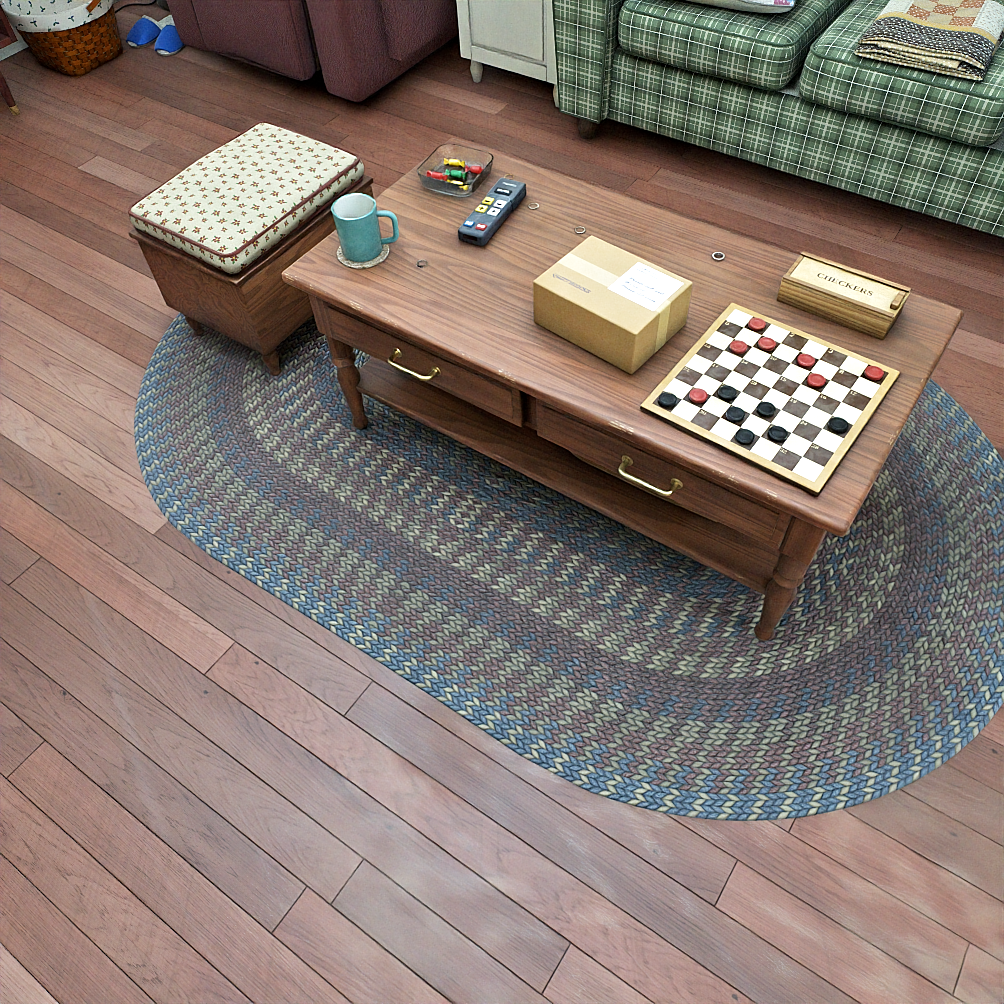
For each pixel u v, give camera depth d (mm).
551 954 1292
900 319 1446
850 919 1302
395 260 1607
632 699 1529
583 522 1768
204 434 1967
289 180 1900
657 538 1571
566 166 2567
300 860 1391
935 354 1392
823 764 1443
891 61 1976
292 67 2728
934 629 1584
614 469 1443
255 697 1569
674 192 2462
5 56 3165
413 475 1865
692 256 1573
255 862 1393
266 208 1838
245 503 1839
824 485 1235
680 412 1325
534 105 2789
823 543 1710
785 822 1392
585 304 1370
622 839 1388
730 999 1246
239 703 1564
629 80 2404
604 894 1340
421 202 1716
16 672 1623
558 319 1430
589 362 1418
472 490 1832
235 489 1864
